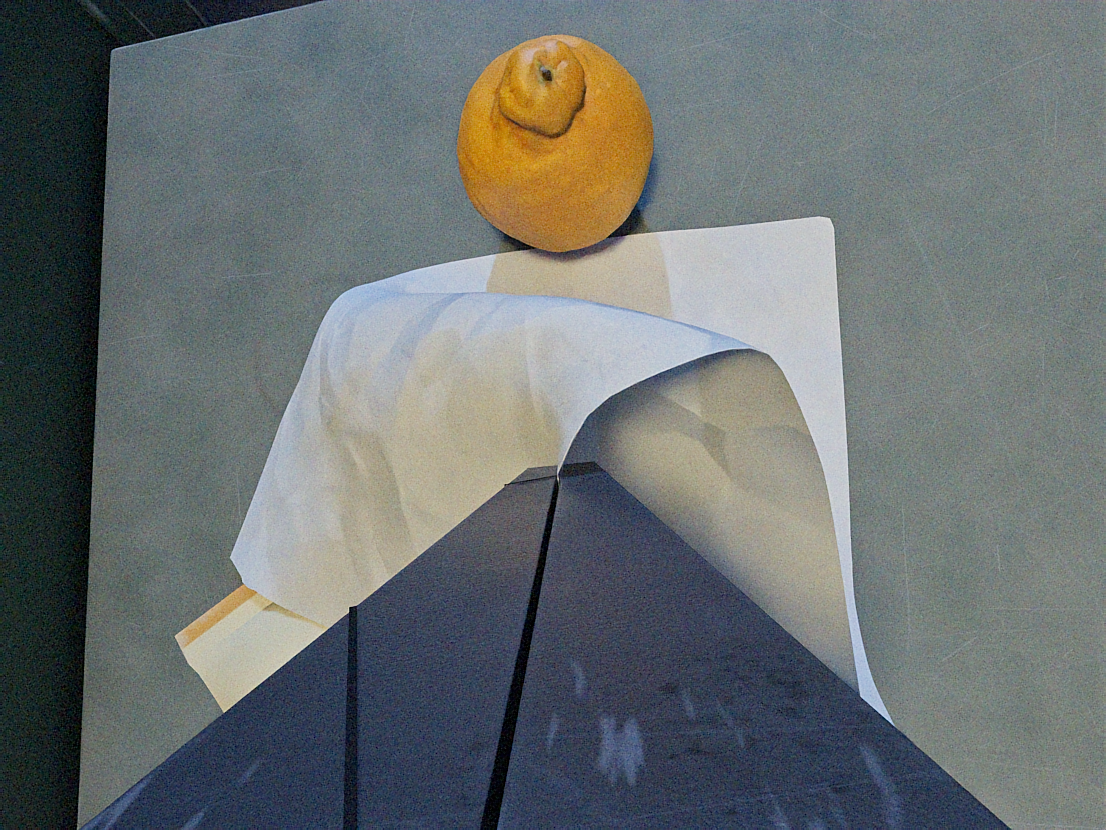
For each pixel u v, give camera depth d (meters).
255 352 0.301
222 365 0.302
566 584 0.067
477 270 0.288
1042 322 0.250
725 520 0.165
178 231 0.320
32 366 0.291
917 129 0.271
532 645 0.056
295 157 0.317
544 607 0.063
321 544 0.230
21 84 0.303
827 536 0.142
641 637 0.055
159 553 0.290
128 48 0.345
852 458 0.252
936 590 0.239
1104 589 0.231
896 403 0.253
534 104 0.213
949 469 0.246
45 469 0.291
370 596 0.070
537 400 0.129
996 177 0.262
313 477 0.234
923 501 0.245
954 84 0.272
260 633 0.245
